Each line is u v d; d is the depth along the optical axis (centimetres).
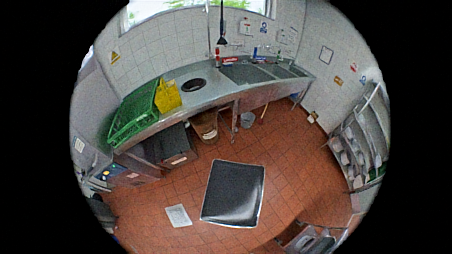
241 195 42.0
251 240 54.7
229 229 67.0
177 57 64.2
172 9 22.0
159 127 46.9
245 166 52.8
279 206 81.5
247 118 155.4
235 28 62.0
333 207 49.7
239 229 66.8
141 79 56.5
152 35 32.1
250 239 56.0
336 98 90.4
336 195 62.3
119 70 31.4
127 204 53.0
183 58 68.4
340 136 93.0
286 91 96.5
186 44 58.2
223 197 41.3
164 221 61.0
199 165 115.2
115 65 24.2
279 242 40.1
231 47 81.3
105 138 24.7
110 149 27.9
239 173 49.5
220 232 63.9
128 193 67.3
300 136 141.3
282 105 186.3
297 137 140.2
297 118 166.0
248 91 64.3
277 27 68.2
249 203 39.3
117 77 33.9
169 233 50.1
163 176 95.8
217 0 152.7
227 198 41.0
